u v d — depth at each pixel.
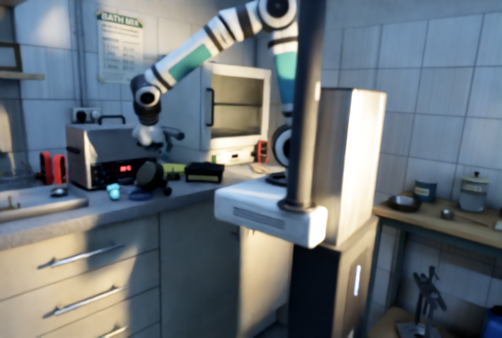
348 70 1.725
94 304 1.025
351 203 0.803
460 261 1.483
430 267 1.374
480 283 1.440
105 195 1.105
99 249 0.966
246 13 0.842
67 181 1.251
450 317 1.541
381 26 1.584
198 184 1.285
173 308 1.258
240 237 1.462
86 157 1.103
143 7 1.561
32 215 0.896
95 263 1.003
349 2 1.679
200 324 1.380
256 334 1.801
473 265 1.450
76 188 1.169
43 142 1.362
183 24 1.725
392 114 1.602
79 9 1.349
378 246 1.348
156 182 1.142
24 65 1.269
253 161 1.765
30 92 1.298
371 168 0.898
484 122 1.356
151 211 1.064
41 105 1.333
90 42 1.421
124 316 1.110
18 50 1.048
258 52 2.120
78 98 1.427
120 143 1.178
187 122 1.521
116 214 0.980
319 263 0.790
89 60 1.431
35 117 1.326
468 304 1.483
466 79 1.379
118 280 1.069
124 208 0.995
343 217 0.770
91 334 1.036
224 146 1.565
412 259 1.626
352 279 0.854
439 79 1.447
